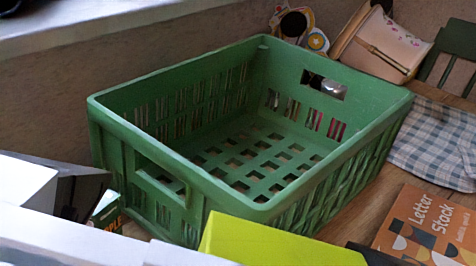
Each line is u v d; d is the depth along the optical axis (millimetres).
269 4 886
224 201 438
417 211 655
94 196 144
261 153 758
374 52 821
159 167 705
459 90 1164
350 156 533
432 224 635
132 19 611
